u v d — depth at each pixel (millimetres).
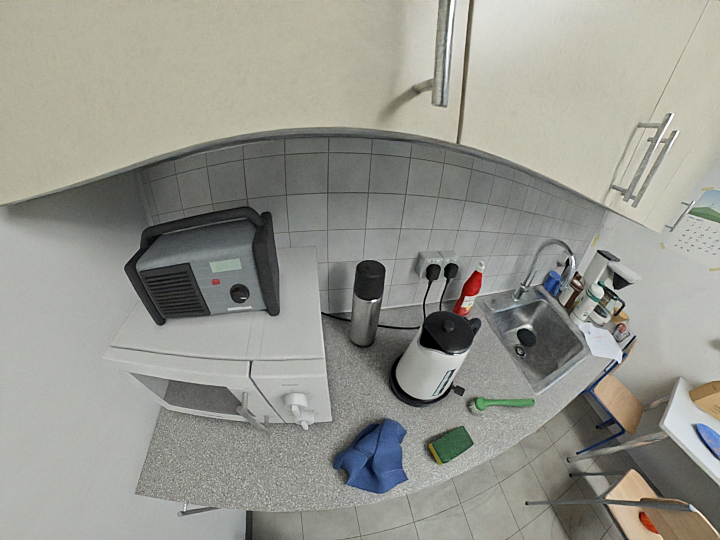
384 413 456
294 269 468
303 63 108
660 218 351
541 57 103
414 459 349
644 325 659
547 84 120
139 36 58
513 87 126
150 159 127
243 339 306
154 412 340
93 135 83
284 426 407
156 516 201
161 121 102
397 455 343
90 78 60
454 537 507
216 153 385
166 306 282
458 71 120
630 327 752
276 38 90
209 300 306
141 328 274
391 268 671
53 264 155
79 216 200
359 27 93
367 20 90
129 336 252
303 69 111
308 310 372
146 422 299
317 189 495
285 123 136
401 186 523
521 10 77
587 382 420
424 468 327
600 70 101
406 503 697
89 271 228
